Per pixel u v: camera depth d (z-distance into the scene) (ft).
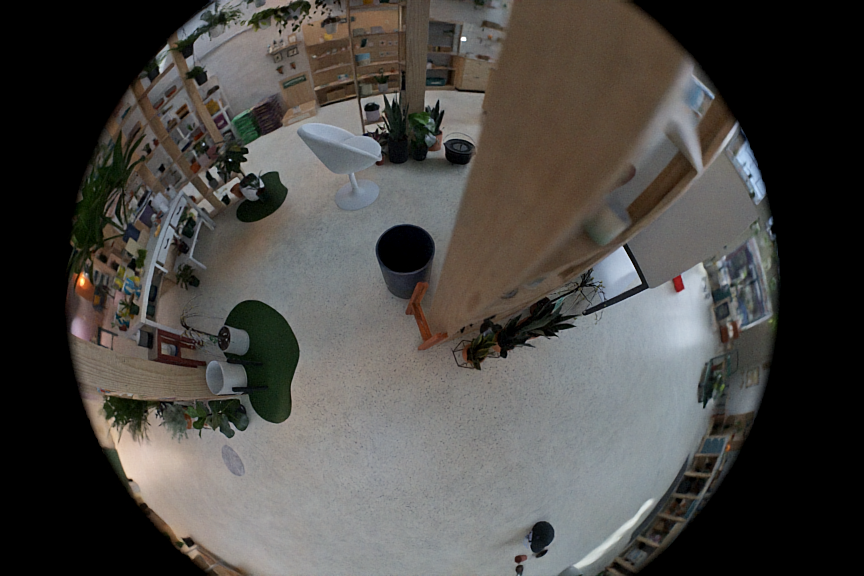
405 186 5.897
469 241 1.288
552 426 3.587
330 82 7.995
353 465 3.221
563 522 2.231
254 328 4.154
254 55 3.401
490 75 6.330
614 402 3.664
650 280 2.358
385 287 4.703
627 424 3.322
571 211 0.488
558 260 1.155
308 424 3.488
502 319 4.462
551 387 3.948
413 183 5.958
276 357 3.959
